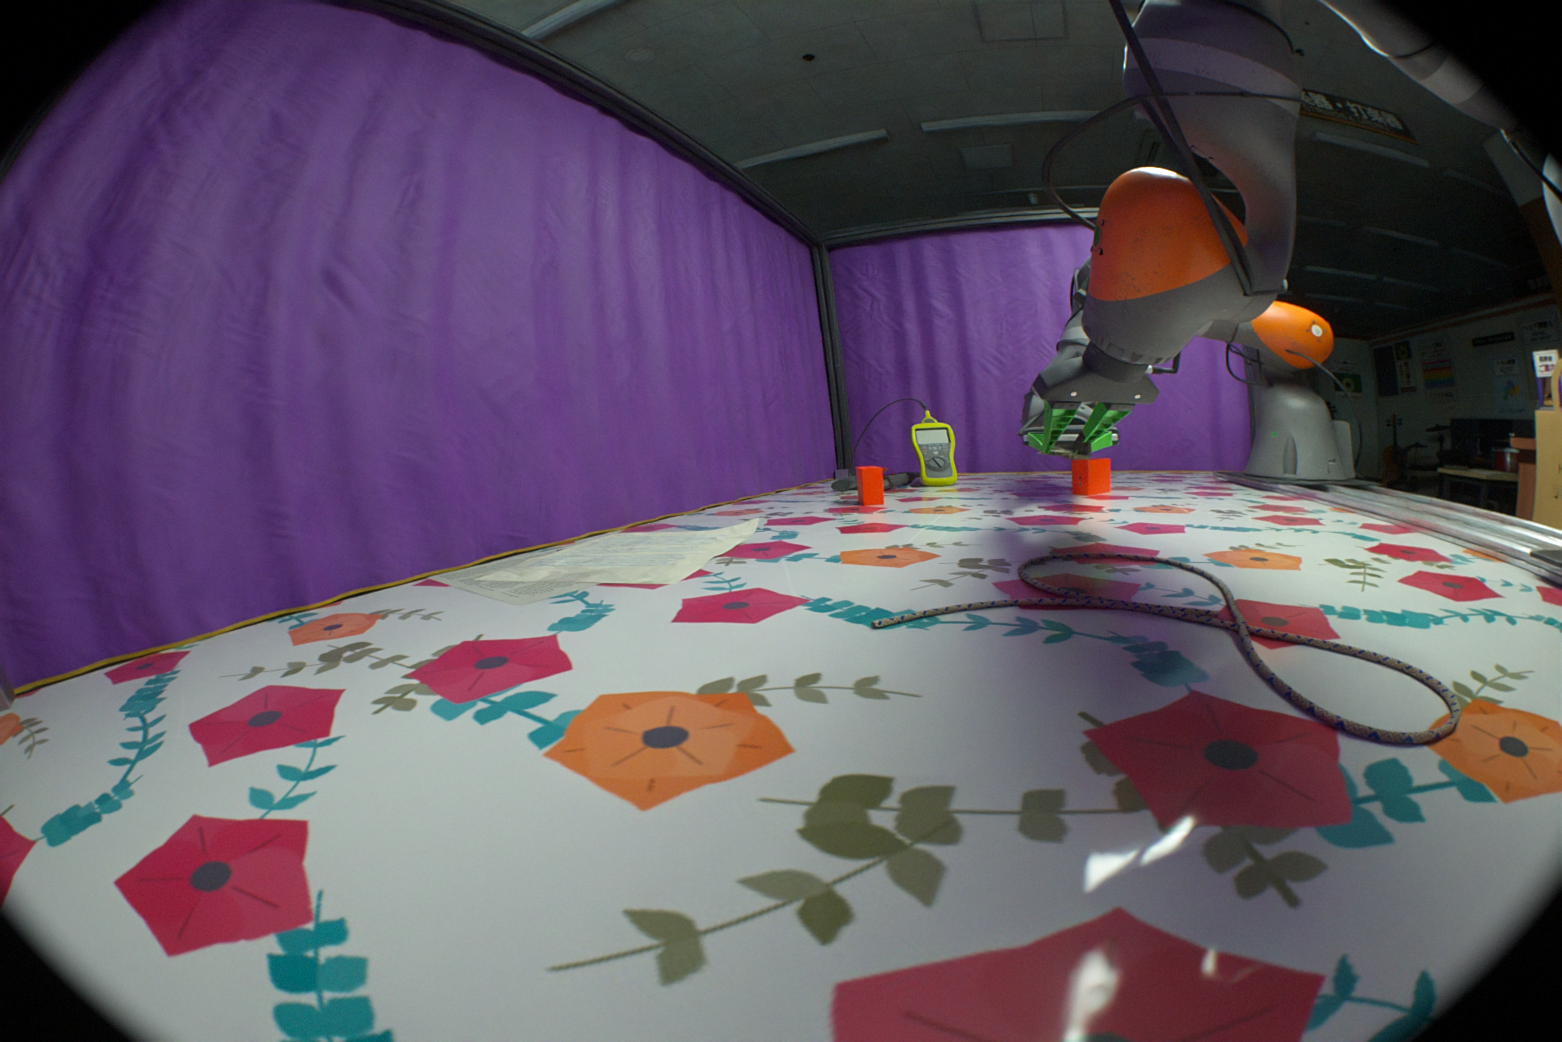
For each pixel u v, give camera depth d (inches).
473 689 8.69
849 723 7.15
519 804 5.22
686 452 36.74
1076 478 32.83
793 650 10.25
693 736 7.04
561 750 6.62
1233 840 3.13
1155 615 9.81
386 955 2.31
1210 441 47.16
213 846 2.92
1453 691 3.43
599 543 25.44
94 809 2.23
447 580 18.69
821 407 62.10
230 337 11.20
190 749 4.89
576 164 24.42
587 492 29.03
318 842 3.74
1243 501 25.01
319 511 15.56
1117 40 44.72
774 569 17.61
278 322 12.56
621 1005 2.28
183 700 6.57
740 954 2.97
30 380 4.38
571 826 4.86
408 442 18.82
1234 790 3.89
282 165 9.88
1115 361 15.67
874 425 63.81
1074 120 83.16
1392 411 118.00
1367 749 3.46
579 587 16.58
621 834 4.75
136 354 7.88
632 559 20.39
